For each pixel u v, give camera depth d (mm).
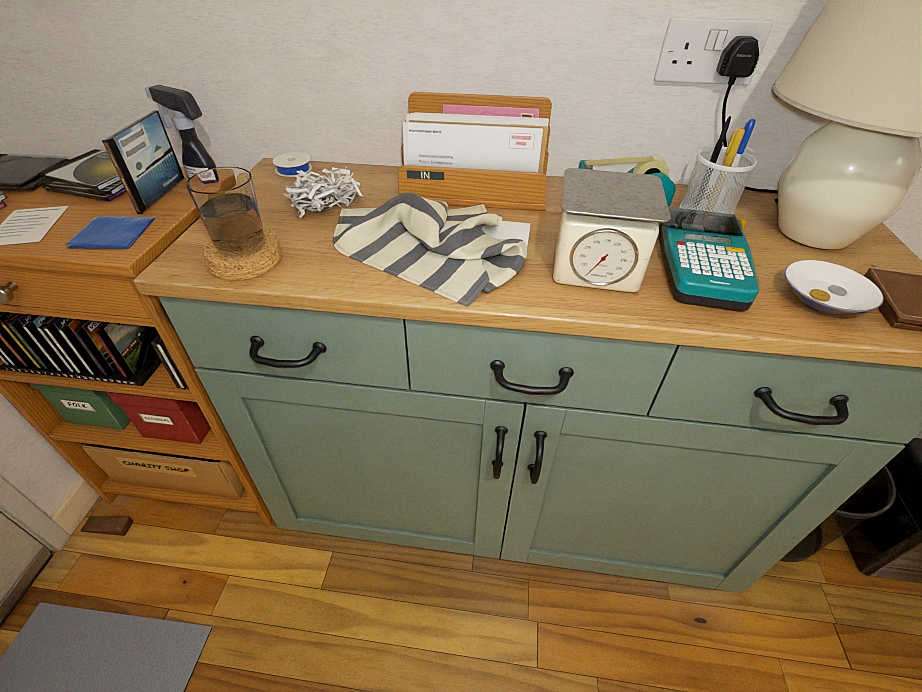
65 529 1244
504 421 764
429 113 788
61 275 760
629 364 646
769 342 576
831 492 774
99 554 1231
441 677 1042
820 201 660
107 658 1059
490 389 718
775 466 761
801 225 702
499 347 657
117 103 925
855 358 575
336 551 1240
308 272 666
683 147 840
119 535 1268
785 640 1098
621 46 752
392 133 892
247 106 895
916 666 1062
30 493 1154
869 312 609
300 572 1201
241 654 1071
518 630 1110
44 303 810
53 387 1041
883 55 520
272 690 1023
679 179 878
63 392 1050
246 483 1147
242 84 869
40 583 1179
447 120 785
